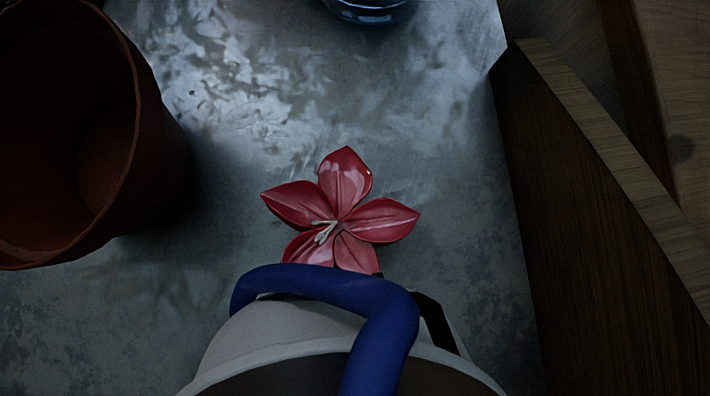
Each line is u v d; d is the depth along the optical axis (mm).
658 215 136
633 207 139
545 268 218
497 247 240
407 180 234
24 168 177
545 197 202
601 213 159
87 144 212
